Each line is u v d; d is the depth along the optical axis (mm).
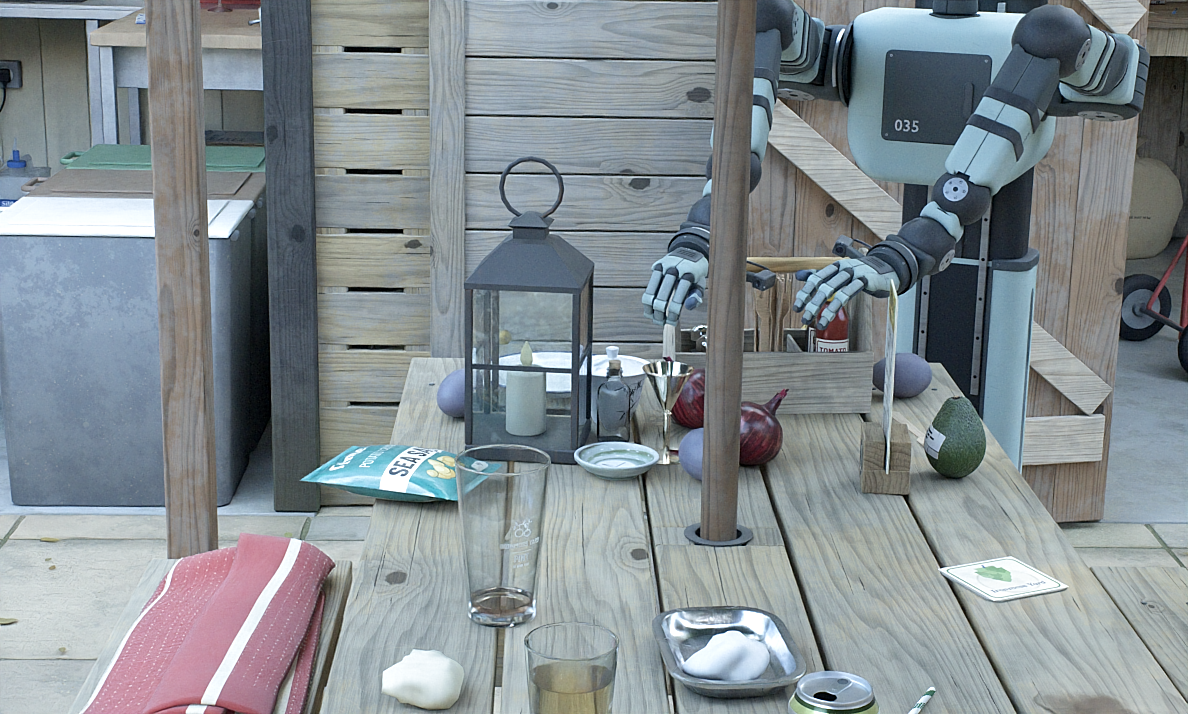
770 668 1741
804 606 1950
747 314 3959
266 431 4829
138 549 4048
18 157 6102
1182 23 6500
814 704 1426
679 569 1977
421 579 1939
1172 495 4499
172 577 2667
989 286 2926
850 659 1773
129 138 6507
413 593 1904
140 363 4197
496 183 4100
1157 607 2697
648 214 4125
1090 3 3945
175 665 2343
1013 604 1906
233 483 4343
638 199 4117
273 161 4076
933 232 2338
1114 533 4252
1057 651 1800
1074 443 4185
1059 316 4124
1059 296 4113
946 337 2971
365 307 4201
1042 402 4165
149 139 6509
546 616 1855
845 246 2380
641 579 1950
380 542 2036
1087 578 1976
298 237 4117
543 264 2252
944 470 2250
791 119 3858
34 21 6404
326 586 2709
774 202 3913
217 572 2650
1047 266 4089
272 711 2260
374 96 4089
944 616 1874
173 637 2472
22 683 3426
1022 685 1728
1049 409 4173
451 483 2128
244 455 4494
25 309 4157
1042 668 1764
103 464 4258
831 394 2501
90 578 3894
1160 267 6823
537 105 4060
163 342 2956
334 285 4187
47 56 6433
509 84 4047
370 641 1792
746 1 1918
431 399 2538
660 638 1755
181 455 3001
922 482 2253
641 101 4064
